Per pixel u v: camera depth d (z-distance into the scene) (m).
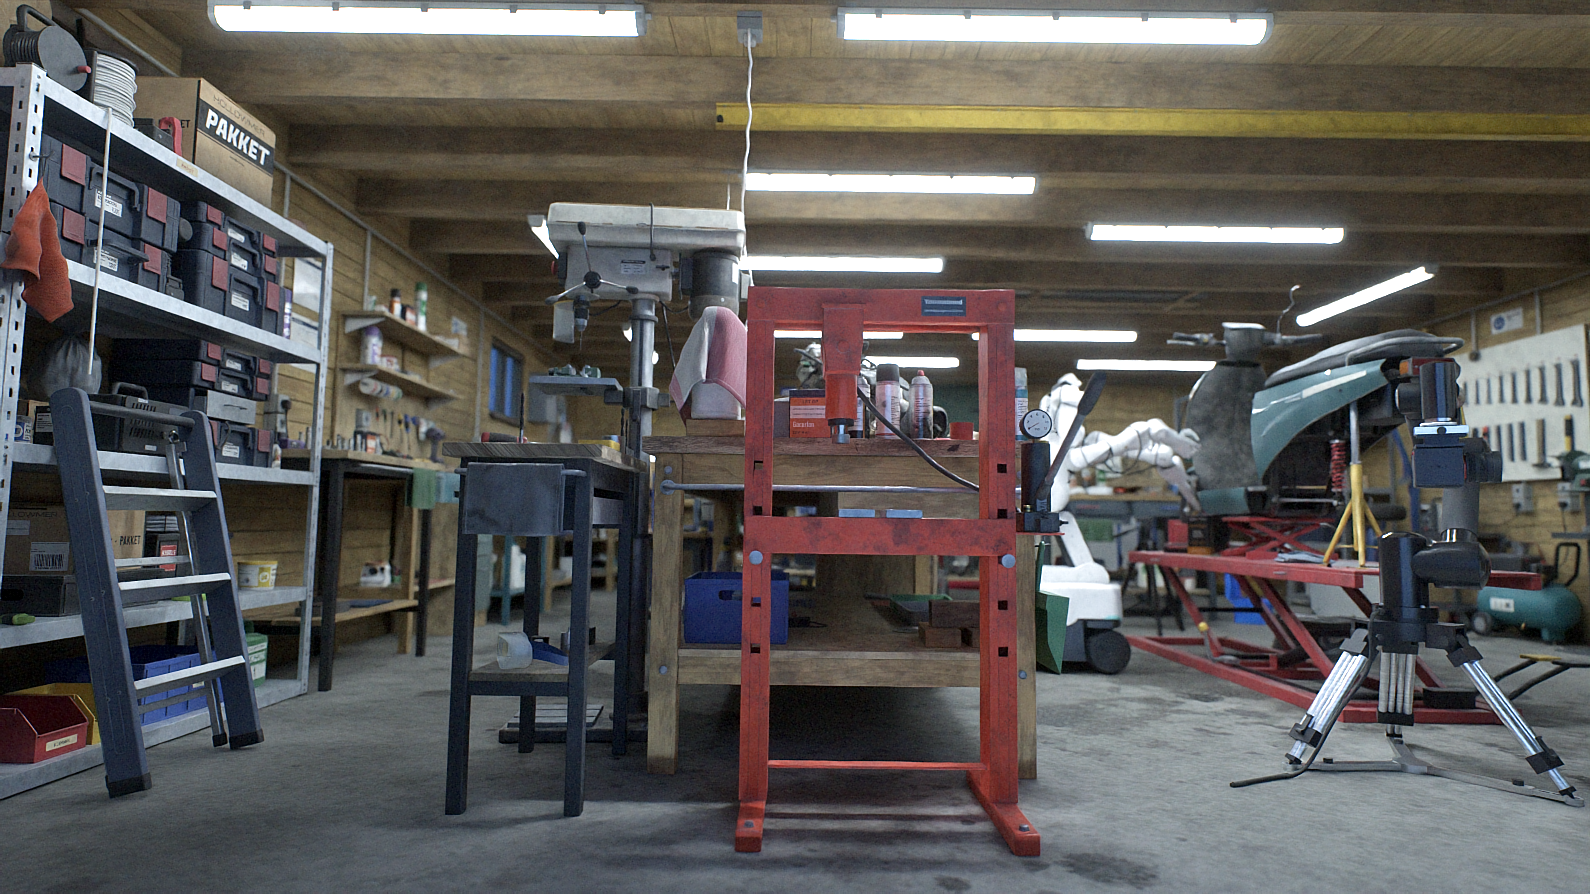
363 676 3.487
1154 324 6.765
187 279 2.572
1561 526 5.130
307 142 3.778
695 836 1.770
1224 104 3.175
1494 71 3.187
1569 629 4.909
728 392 2.262
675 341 7.965
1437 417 2.210
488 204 4.372
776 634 2.334
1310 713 2.358
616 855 1.664
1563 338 5.080
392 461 3.581
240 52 3.186
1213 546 4.178
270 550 3.694
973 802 2.009
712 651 2.225
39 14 2.115
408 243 4.970
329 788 2.049
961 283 5.566
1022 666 2.219
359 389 4.382
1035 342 7.360
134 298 2.294
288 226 2.986
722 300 2.699
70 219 2.104
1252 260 4.978
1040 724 2.805
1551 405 5.154
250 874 1.554
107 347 2.860
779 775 2.203
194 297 2.568
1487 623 5.235
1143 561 4.492
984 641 1.957
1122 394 8.879
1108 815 1.932
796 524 1.919
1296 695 3.154
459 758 1.887
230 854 1.644
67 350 2.429
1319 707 2.344
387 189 4.378
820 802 1.995
